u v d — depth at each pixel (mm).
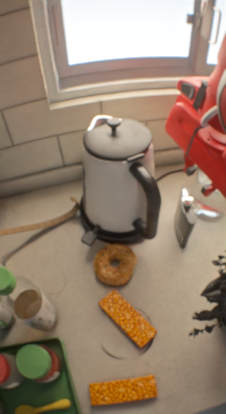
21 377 410
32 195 643
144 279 532
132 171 409
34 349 379
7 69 365
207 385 423
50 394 417
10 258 558
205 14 368
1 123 464
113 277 506
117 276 507
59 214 613
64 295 517
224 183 365
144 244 571
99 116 465
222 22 391
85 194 515
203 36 419
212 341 465
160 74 505
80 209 591
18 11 271
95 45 452
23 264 551
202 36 419
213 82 266
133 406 410
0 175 586
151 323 488
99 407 409
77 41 434
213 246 566
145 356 457
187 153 409
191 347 462
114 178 430
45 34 346
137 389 414
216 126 299
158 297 513
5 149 525
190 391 419
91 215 542
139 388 415
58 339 467
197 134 372
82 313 499
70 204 626
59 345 465
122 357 457
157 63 512
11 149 530
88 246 570
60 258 557
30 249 569
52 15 357
